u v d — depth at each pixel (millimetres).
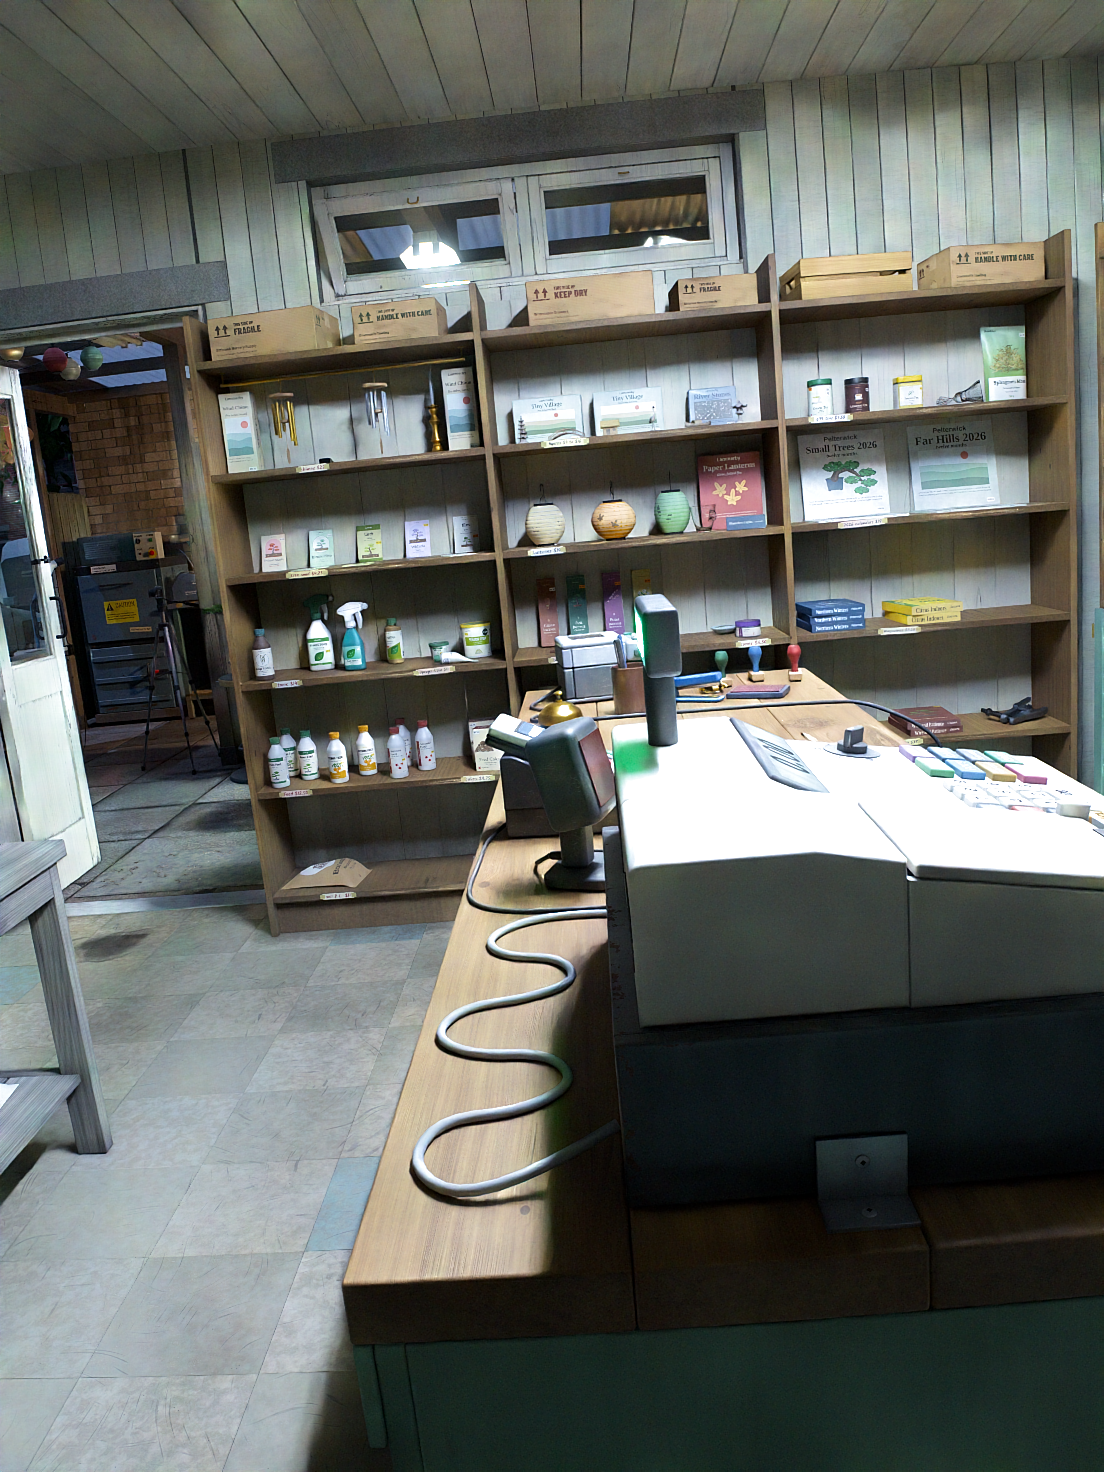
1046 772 878
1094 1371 560
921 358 3498
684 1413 573
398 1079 2617
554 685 3622
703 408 3459
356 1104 2518
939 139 3396
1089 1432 568
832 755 889
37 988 3366
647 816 661
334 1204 2142
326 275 3612
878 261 3179
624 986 649
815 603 3524
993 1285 551
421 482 3630
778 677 2298
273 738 3563
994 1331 557
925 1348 560
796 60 3218
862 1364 563
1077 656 3360
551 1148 671
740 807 661
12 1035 3041
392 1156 678
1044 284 3148
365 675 3448
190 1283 1937
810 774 789
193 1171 2296
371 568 3381
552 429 3486
